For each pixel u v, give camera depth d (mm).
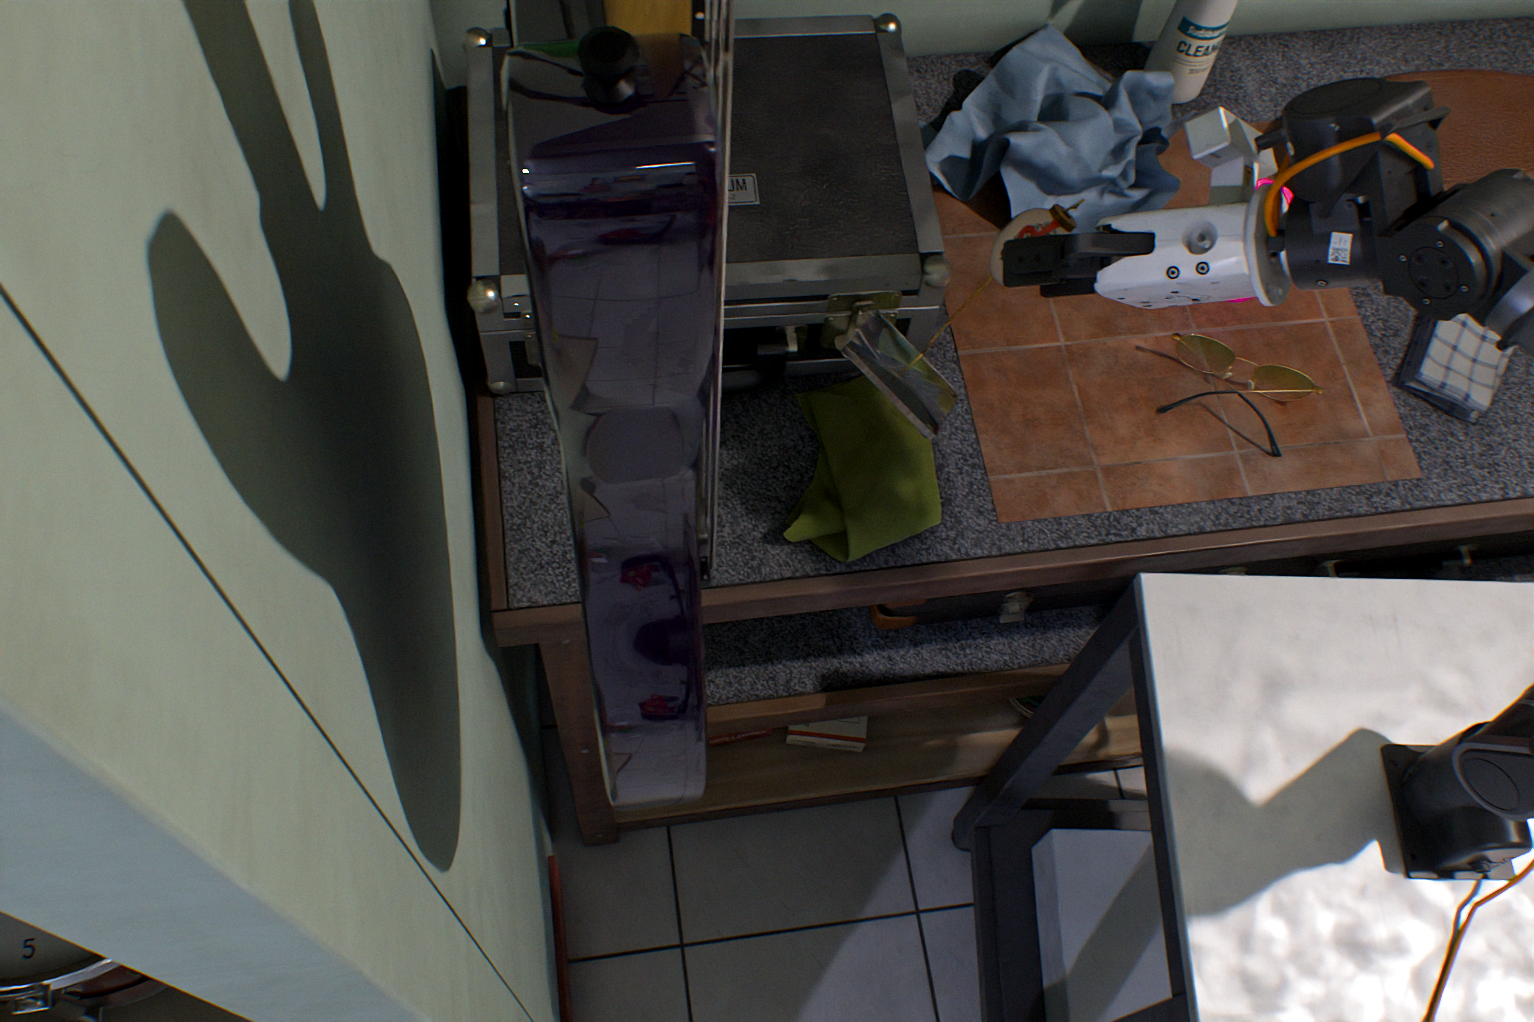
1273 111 1377
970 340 1233
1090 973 1533
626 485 448
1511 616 1119
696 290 317
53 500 255
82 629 263
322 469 516
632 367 344
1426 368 1223
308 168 551
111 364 294
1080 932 1552
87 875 327
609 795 603
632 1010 1724
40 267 260
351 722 521
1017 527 1155
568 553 1119
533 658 1838
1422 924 1005
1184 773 1044
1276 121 1370
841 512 1131
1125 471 1183
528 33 410
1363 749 1061
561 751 1862
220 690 351
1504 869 1022
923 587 1139
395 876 583
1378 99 773
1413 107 770
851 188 1122
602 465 426
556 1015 1549
